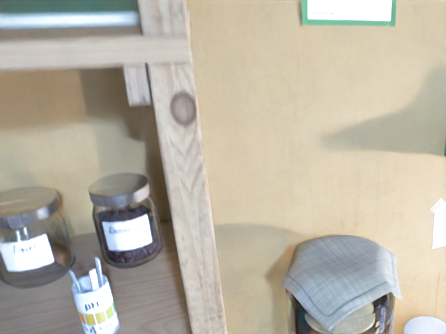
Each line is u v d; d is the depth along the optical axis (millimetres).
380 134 819
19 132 593
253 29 660
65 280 573
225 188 743
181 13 308
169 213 721
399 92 800
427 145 870
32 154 609
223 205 753
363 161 827
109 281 577
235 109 697
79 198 657
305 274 683
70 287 562
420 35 771
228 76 673
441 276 1034
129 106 635
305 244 757
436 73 814
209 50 648
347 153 808
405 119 827
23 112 586
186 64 323
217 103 683
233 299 836
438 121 858
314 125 761
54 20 324
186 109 335
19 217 517
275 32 675
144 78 317
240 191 755
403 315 1036
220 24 640
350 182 835
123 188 576
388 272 723
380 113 801
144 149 667
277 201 791
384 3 721
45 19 322
